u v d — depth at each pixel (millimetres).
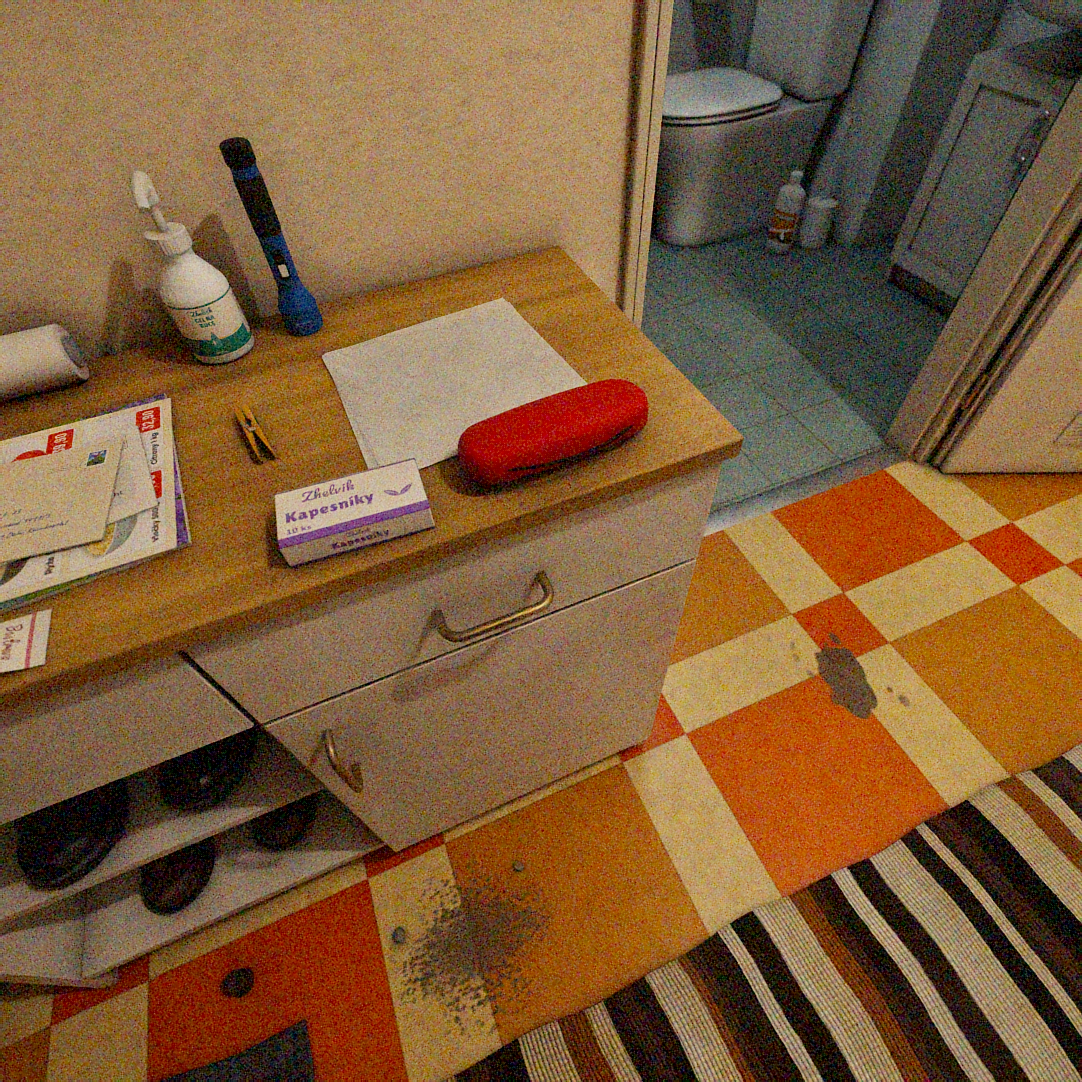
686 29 2152
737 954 879
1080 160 990
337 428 518
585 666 706
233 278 606
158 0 454
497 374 553
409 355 578
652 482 482
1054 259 1099
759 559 1328
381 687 561
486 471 439
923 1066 800
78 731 440
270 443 510
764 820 996
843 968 867
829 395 1666
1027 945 875
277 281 575
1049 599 1232
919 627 1206
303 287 591
